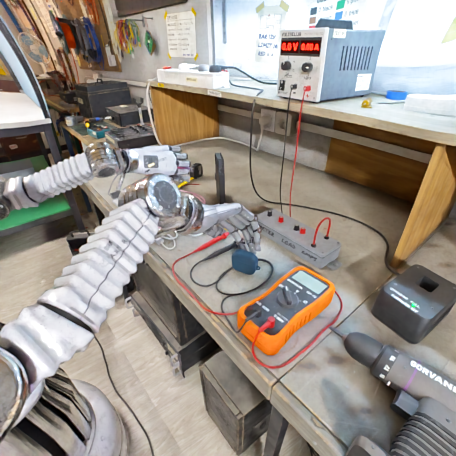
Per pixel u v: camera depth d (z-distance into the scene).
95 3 2.074
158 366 1.274
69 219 2.369
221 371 0.898
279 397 0.399
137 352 1.333
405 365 0.370
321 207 0.848
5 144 3.509
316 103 0.641
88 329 0.275
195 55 1.425
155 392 1.174
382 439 0.344
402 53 0.738
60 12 2.753
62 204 2.093
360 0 0.773
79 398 0.794
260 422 0.915
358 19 0.788
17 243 2.084
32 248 2.029
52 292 0.265
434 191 0.543
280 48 0.638
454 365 0.425
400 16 0.723
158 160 0.772
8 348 0.225
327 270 0.613
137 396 1.158
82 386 0.954
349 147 0.965
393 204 0.862
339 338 0.471
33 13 3.562
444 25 0.678
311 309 0.473
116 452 0.850
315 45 0.570
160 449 0.995
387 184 0.909
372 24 0.768
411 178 0.841
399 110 0.594
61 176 0.657
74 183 0.689
